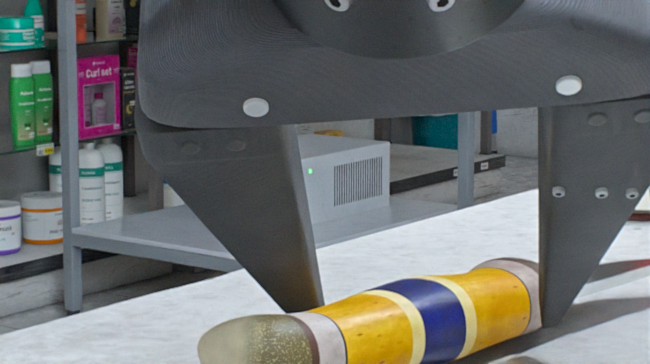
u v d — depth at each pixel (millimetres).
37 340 536
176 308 576
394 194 5648
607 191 445
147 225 4376
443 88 398
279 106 402
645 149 429
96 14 4741
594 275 555
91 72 4665
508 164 6783
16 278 4409
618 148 429
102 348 526
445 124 6393
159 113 409
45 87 4577
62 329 549
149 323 556
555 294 494
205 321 559
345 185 4474
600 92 401
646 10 394
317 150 4462
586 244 470
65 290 4385
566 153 430
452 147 6421
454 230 704
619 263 574
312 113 405
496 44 386
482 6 370
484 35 377
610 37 388
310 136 4709
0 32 4471
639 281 614
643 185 444
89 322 557
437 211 4559
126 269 4749
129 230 4313
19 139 4502
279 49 387
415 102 402
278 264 475
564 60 391
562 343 532
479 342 503
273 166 433
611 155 431
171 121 410
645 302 583
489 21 375
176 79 399
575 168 436
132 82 4803
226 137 422
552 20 383
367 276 622
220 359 467
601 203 451
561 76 395
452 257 654
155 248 4182
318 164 4376
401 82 396
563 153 430
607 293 596
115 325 554
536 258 652
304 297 492
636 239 686
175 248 4143
